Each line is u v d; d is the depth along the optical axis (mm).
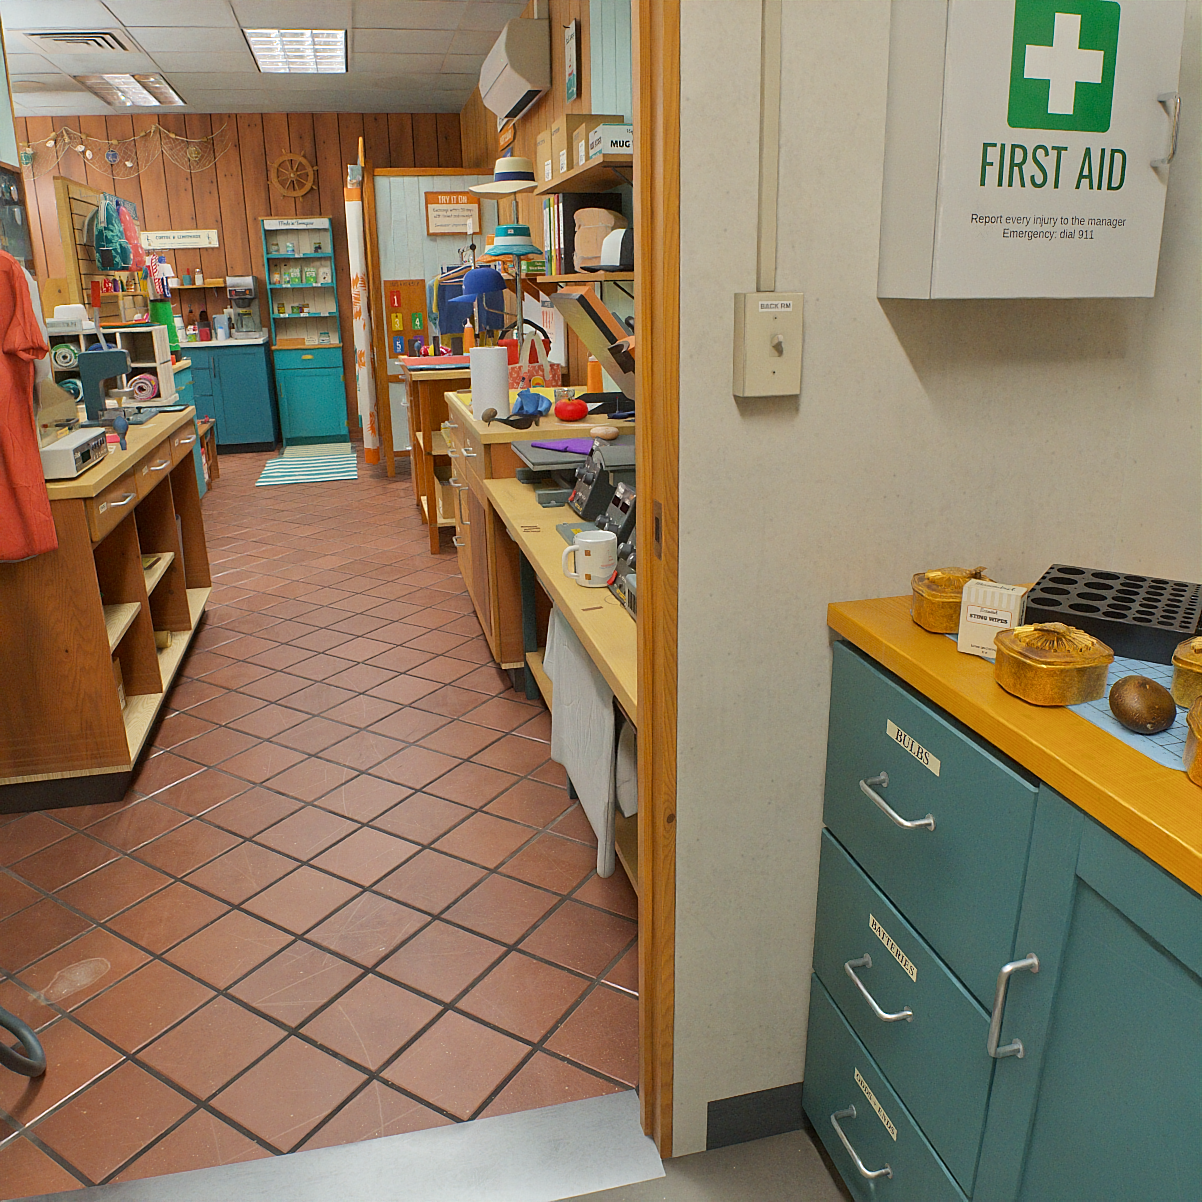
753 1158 1490
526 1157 1494
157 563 3331
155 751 2871
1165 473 1242
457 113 8176
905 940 1119
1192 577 1214
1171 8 1001
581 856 2313
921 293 1061
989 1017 967
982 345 1206
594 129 2983
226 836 2417
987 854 946
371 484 6694
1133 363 1265
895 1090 1181
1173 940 714
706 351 1127
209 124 7765
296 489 6589
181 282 8068
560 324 4777
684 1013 1412
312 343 8346
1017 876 901
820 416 1184
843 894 1271
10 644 2395
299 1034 1765
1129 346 1256
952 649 1074
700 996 1409
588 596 1868
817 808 1357
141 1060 1700
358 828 2451
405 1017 1804
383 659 3556
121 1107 1595
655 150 1074
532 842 2375
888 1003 1172
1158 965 738
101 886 2212
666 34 1014
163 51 5683
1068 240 1053
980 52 969
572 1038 1747
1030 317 1210
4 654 2398
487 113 6673
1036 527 1305
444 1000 1847
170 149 7753
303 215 8136
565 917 2089
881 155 1106
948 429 1230
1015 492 1281
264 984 1893
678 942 1370
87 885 2216
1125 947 773
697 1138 1495
